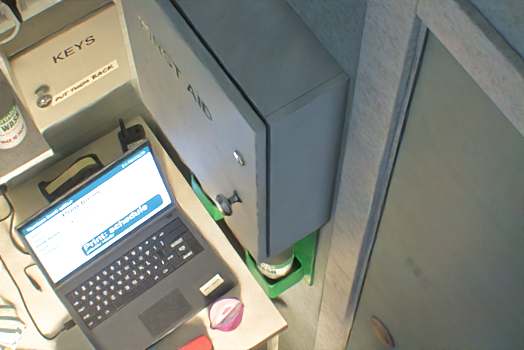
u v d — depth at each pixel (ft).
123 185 6.725
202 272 6.962
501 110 2.781
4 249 7.093
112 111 7.292
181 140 4.941
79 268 6.920
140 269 6.968
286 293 6.848
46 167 7.360
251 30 3.865
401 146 3.688
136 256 7.015
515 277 3.403
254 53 3.819
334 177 4.539
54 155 7.294
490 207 3.289
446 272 3.962
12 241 7.022
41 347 6.778
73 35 5.900
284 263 5.644
